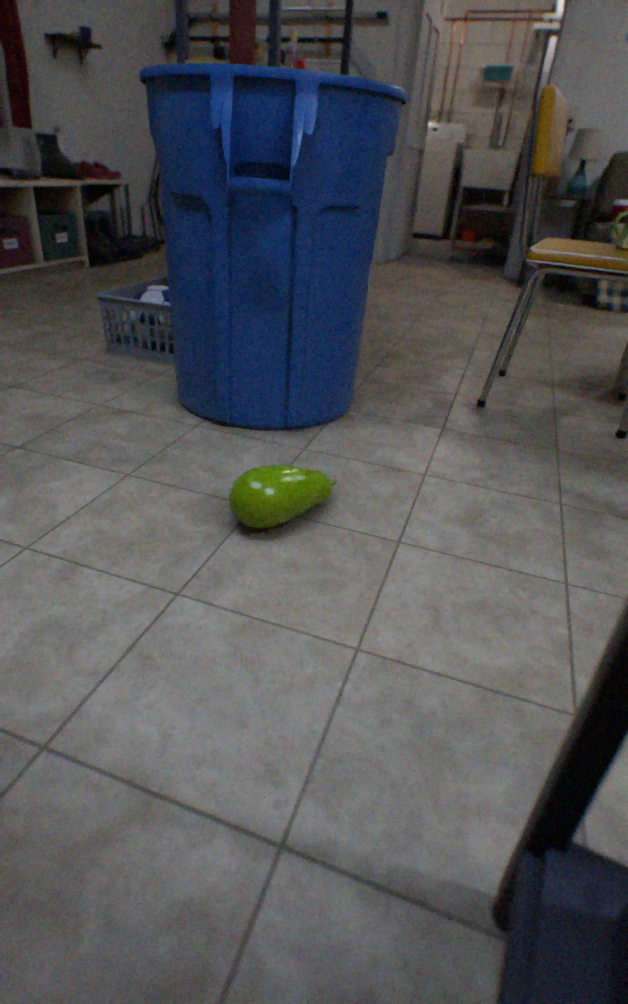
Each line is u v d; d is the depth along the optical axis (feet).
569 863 1.502
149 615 2.901
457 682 2.646
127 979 1.621
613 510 4.140
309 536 3.607
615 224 5.013
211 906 1.792
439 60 19.723
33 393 5.385
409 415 5.500
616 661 1.215
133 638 2.757
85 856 1.896
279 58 6.626
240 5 6.134
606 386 6.684
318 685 2.579
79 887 1.815
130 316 6.466
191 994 1.601
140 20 12.743
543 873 1.479
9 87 9.738
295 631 2.868
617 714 1.269
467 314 9.661
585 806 1.423
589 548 3.689
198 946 1.699
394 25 12.048
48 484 3.958
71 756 2.203
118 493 3.913
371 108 3.928
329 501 3.998
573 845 1.543
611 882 1.467
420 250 17.122
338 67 12.729
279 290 4.343
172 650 2.706
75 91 11.477
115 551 3.346
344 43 8.636
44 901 1.775
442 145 18.724
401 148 13.378
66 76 11.186
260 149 3.810
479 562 3.479
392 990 1.637
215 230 4.136
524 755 2.333
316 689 2.559
